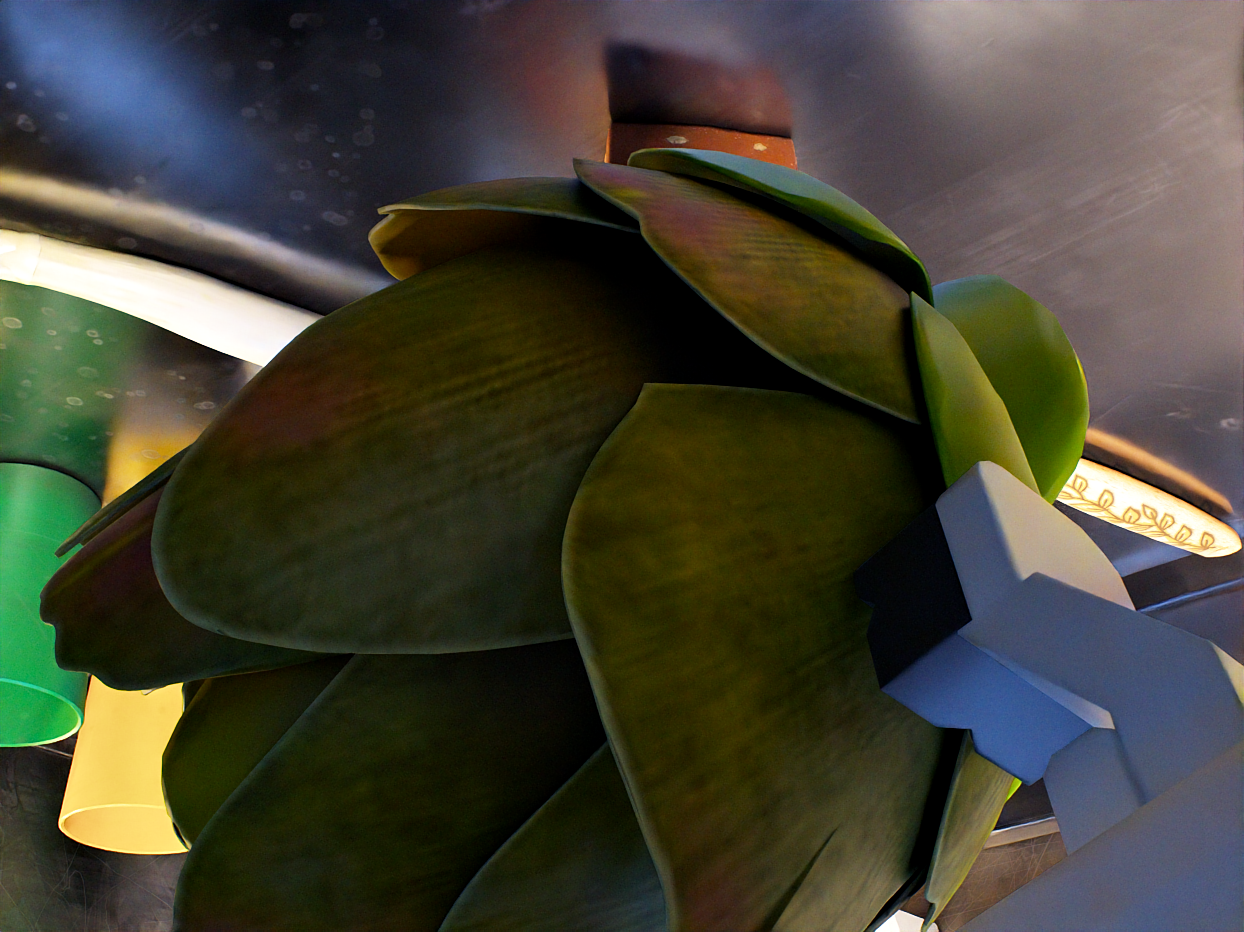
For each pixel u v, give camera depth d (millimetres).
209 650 139
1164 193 499
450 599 127
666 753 120
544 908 134
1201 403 606
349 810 135
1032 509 128
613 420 134
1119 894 81
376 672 135
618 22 433
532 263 148
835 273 149
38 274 494
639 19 432
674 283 148
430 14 429
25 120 460
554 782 136
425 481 128
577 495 126
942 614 120
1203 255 527
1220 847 78
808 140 475
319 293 535
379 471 128
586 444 132
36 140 468
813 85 455
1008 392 171
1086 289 542
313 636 124
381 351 136
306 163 479
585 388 135
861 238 175
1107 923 81
